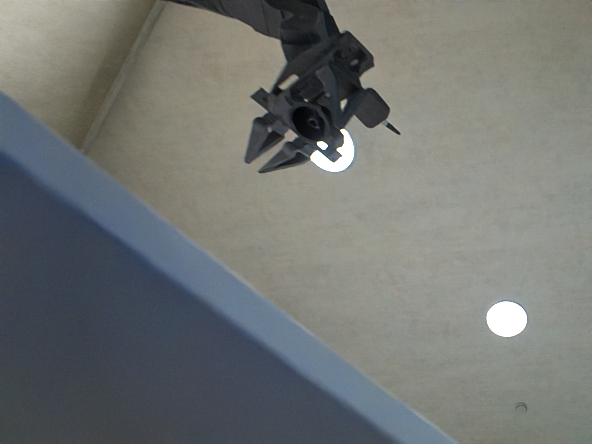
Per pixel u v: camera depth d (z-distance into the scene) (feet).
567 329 7.024
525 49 5.019
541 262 6.419
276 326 0.516
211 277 0.482
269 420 0.540
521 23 4.885
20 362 0.501
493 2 4.785
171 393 0.520
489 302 6.787
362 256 6.422
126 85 5.264
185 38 4.995
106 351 0.488
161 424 0.550
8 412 0.547
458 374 7.557
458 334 7.114
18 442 0.578
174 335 0.473
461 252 6.359
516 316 6.632
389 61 5.102
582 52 5.023
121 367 0.500
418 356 7.370
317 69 0.995
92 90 5.029
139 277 0.436
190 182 5.889
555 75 5.154
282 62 5.118
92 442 0.573
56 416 0.548
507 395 7.792
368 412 0.547
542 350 7.251
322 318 7.011
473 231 6.189
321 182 5.862
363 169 5.764
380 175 5.802
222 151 5.666
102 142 5.626
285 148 1.431
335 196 5.960
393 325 7.050
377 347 7.291
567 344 7.179
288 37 1.098
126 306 0.455
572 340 7.136
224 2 1.113
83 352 0.490
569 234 6.187
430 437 0.617
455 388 7.729
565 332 7.055
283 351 0.498
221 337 0.473
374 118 1.435
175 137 5.581
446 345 7.235
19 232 0.412
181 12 4.860
